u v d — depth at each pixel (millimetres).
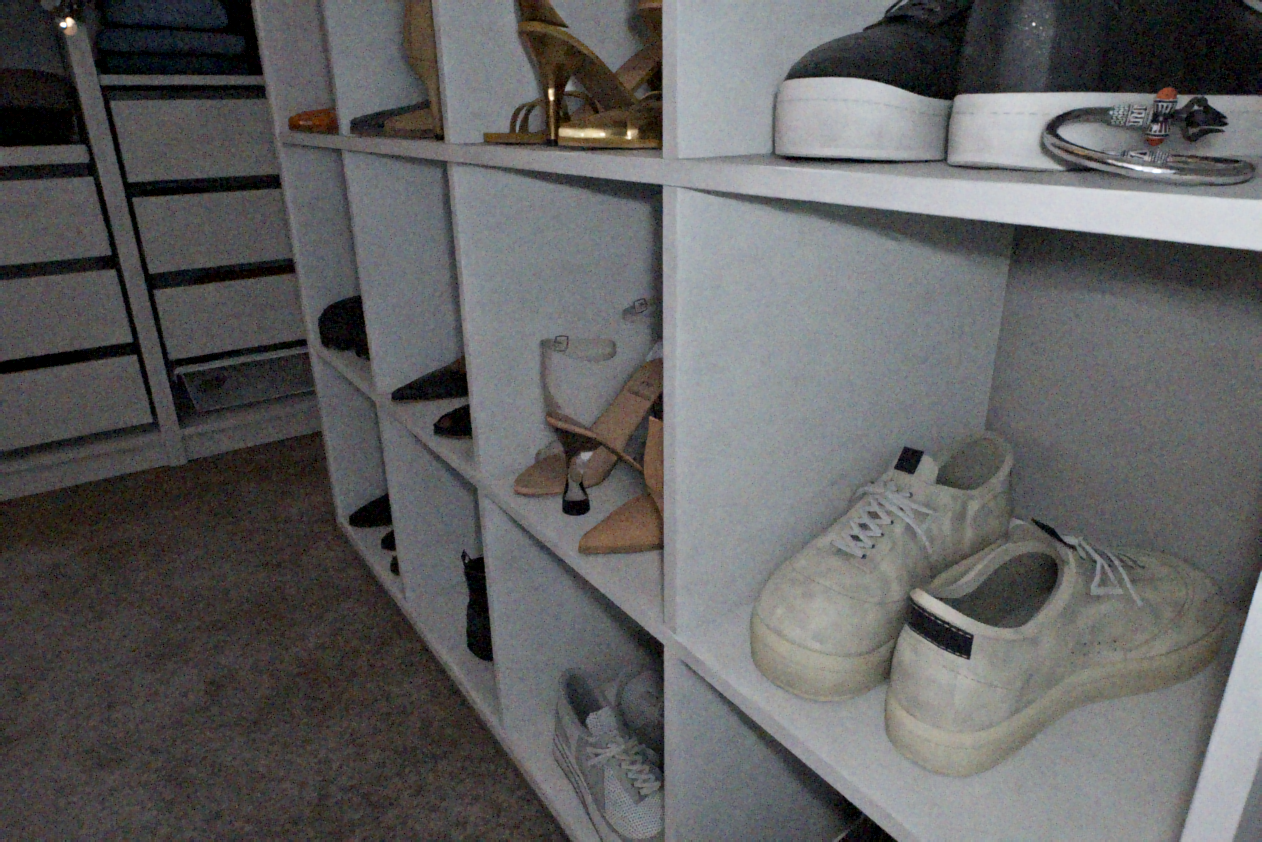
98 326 1740
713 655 602
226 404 1973
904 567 589
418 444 1224
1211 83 416
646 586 690
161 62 1679
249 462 1909
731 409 587
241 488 1778
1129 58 367
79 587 1416
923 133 431
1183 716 535
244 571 1457
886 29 456
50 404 1731
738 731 706
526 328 872
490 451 891
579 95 753
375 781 997
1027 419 789
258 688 1161
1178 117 348
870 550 589
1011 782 486
